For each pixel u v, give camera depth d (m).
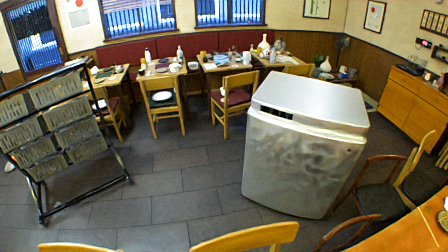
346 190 1.710
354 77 3.152
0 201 1.527
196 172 2.013
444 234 0.575
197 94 3.383
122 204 1.687
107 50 2.964
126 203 1.698
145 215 1.606
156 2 2.811
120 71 2.464
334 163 1.110
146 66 2.555
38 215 1.372
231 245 0.719
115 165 2.091
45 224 1.381
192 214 1.624
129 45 3.010
